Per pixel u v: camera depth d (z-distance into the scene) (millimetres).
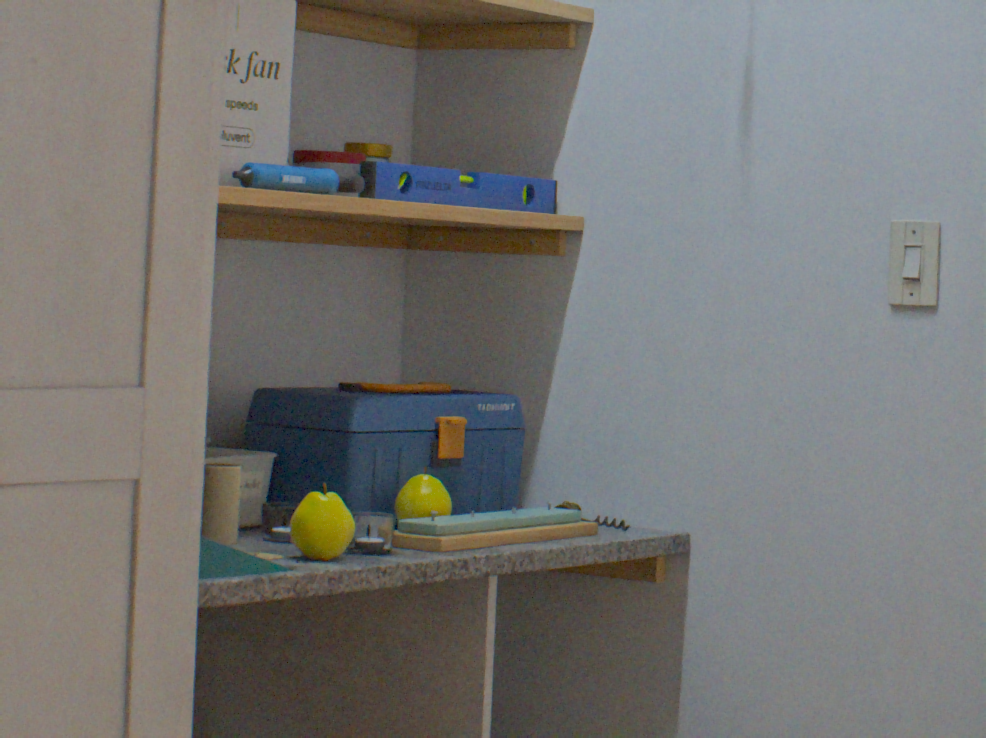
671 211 3875
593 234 3938
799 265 3764
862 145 3729
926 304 3654
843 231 3734
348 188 3508
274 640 3606
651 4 3919
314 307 3915
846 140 3743
